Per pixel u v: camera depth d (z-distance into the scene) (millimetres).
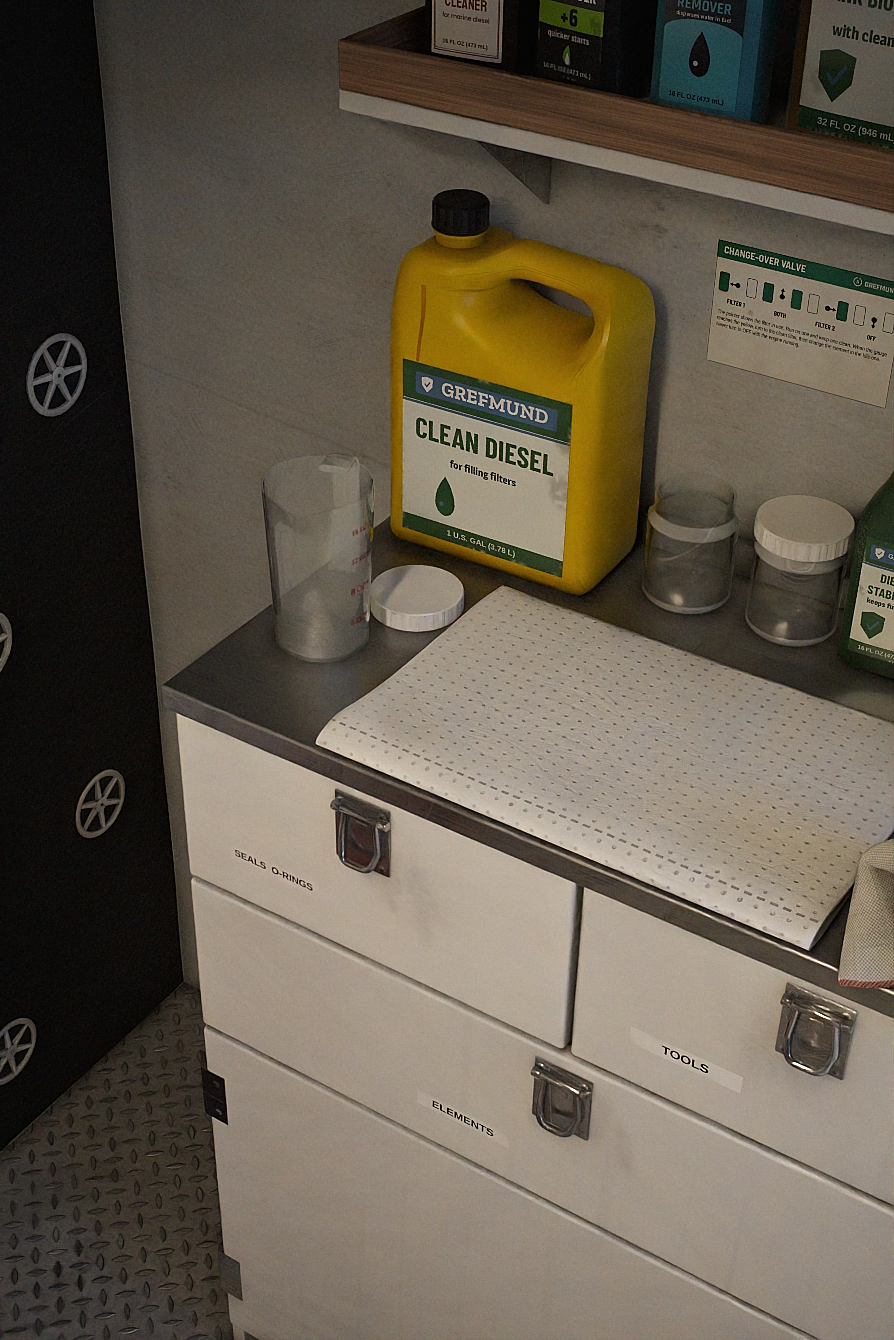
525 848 1217
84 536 1826
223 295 1675
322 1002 1437
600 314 1331
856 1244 1231
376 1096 1459
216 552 1854
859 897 1104
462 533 1472
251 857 1393
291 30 1489
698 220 1370
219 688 1347
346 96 1279
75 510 1799
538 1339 1502
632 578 1484
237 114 1562
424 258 1372
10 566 1745
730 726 1305
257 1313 1750
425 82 1238
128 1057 2172
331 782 1298
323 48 1480
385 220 1531
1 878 1888
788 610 1449
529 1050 1323
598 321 1333
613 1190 1349
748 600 1460
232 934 1459
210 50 1545
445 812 1243
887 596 1335
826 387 1377
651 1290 1384
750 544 1474
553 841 1197
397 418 1450
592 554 1431
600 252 1431
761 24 1173
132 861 2088
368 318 1593
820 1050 1157
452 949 1315
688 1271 1347
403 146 1484
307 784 1314
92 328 1734
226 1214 1689
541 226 1449
